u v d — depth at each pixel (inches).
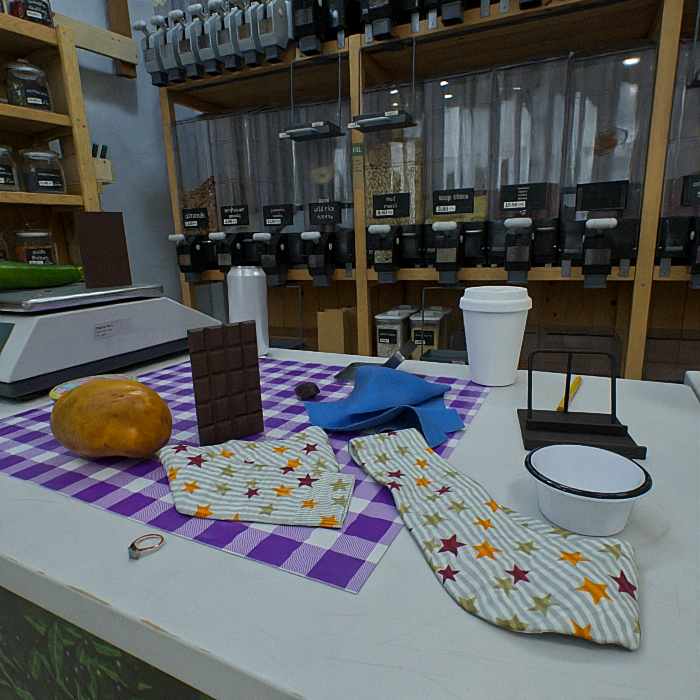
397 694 8.31
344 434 19.32
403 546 12.25
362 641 9.42
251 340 18.77
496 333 23.64
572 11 54.85
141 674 14.94
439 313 71.33
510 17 55.35
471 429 19.46
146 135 86.74
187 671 9.76
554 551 11.08
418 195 62.98
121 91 82.28
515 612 9.66
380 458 16.17
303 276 73.52
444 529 12.33
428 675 8.65
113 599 10.79
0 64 66.98
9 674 19.69
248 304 31.27
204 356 17.59
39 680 18.48
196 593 10.87
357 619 9.96
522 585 10.33
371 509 13.91
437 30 58.43
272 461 16.28
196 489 14.46
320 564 11.62
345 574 11.24
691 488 14.53
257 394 19.32
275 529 13.09
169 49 68.96
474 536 11.89
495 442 18.17
